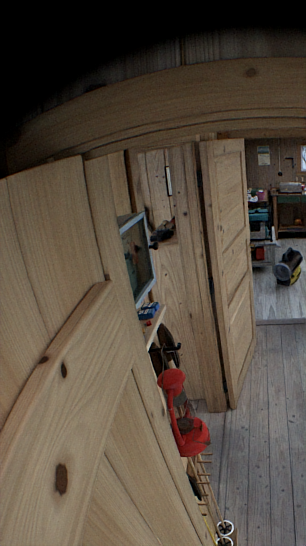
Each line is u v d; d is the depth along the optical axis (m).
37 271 0.198
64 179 0.208
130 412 0.401
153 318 0.859
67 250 0.239
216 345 2.331
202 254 1.872
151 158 2.350
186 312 2.308
